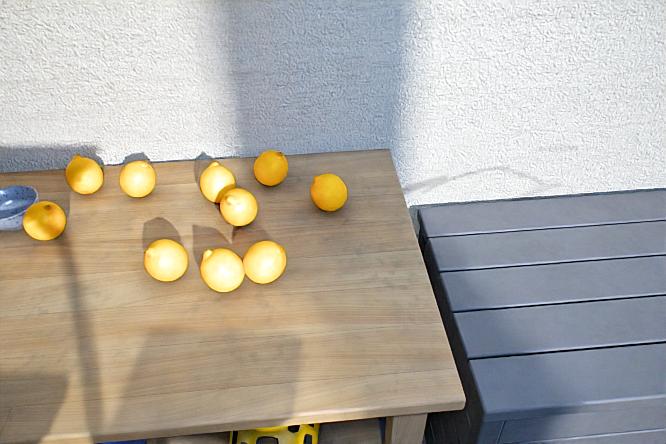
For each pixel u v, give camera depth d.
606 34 1.055
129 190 0.989
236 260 0.813
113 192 1.039
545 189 1.292
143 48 0.991
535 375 0.905
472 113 1.141
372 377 0.715
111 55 0.993
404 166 1.212
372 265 0.876
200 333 0.775
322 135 1.142
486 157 1.216
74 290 0.844
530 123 1.169
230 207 0.909
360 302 0.815
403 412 0.692
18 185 1.062
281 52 1.019
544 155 1.227
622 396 0.872
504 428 0.927
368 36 1.014
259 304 0.816
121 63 1.005
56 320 0.798
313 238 0.928
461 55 1.055
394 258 0.887
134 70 1.015
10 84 1.011
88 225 0.964
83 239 0.936
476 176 1.248
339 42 1.017
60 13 0.939
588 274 1.081
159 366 0.733
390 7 0.984
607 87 1.130
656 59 1.099
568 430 0.953
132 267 0.881
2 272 0.877
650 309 1.010
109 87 1.032
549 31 1.040
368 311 0.802
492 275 1.084
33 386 0.713
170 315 0.802
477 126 1.162
